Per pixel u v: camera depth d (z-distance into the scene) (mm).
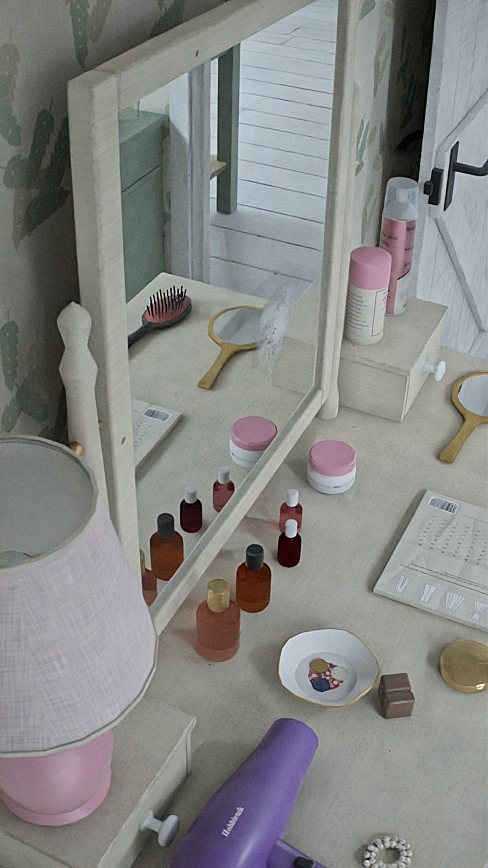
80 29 779
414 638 1139
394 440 1422
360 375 1438
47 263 846
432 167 1557
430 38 1744
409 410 1477
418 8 1625
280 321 1161
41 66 749
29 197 792
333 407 1446
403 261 1445
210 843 846
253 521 1289
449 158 1570
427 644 1132
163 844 885
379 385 1433
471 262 2023
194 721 938
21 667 651
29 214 799
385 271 1371
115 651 695
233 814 874
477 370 1562
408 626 1154
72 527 795
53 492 764
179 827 944
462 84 1601
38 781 781
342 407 1480
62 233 853
